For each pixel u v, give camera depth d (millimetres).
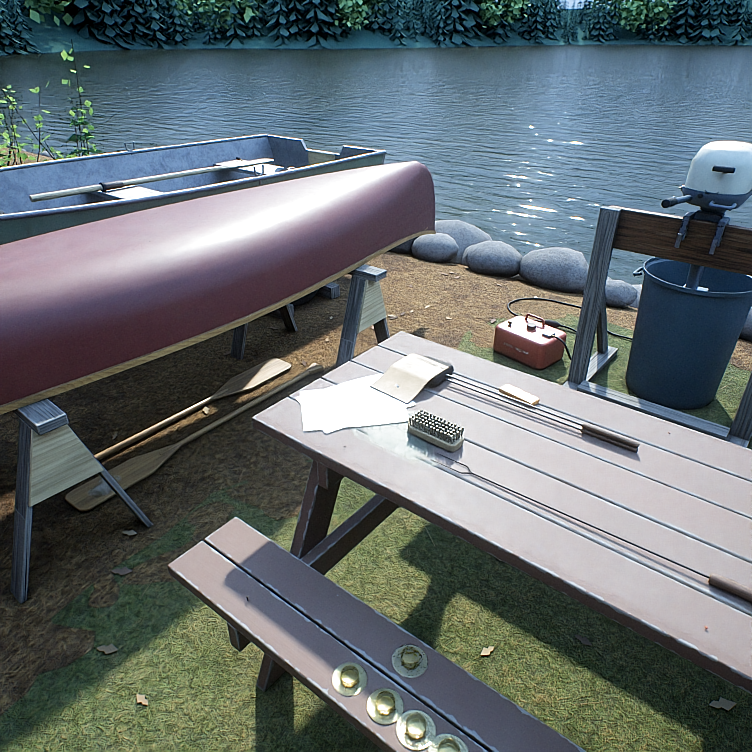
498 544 1273
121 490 2176
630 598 1153
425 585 2094
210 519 2372
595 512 1359
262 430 1680
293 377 3350
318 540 1725
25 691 1753
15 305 1833
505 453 1547
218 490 2525
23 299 1854
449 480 1454
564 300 4322
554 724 1675
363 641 1409
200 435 2849
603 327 3337
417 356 1915
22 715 1692
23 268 1958
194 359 3531
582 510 1364
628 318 4053
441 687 1311
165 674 1801
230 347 3666
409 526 2343
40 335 1861
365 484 1477
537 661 1842
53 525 2344
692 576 1200
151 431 2864
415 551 2230
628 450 1560
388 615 1986
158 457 2685
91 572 2141
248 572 1593
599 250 2861
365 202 3035
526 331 3480
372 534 2305
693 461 1522
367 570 2151
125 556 2206
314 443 1583
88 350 1966
